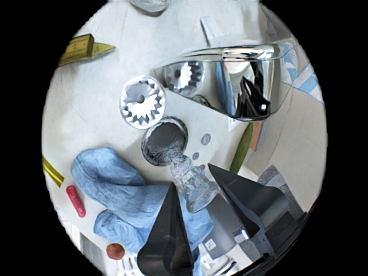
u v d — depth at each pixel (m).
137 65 0.100
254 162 0.393
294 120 0.246
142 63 0.101
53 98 0.052
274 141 0.313
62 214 0.166
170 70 0.055
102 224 0.133
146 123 0.092
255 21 0.135
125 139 0.130
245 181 0.064
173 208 0.079
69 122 0.078
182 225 0.080
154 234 0.058
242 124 0.265
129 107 0.094
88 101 0.085
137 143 0.142
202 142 0.207
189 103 0.157
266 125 0.284
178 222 0.080
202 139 0.203
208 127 0.200
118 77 0.095
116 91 0.100
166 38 0.099
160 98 0.092
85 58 0.054
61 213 0.163
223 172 0.083
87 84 0.077
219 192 0.401
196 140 0.199
